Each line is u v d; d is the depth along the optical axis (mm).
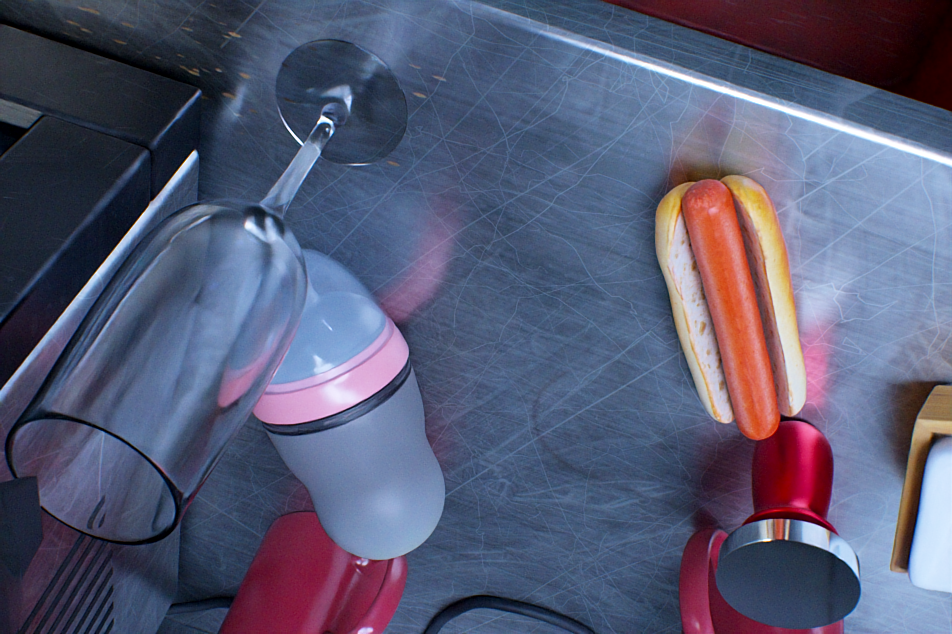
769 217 411
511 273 499
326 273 526
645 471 560
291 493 644
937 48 1243
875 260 448
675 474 556
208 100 479
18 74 437
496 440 572
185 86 455
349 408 484
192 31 458
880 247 444
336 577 620
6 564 116
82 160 408
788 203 441
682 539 586
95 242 397
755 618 476
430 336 536
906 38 1283
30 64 443
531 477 584
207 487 660
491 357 535
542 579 638
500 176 467
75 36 474
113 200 401
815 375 494
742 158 434
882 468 519
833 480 532
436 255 503
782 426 505
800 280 463
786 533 442
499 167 464
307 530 638
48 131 416
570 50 422
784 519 448
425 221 492
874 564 562
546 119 444
